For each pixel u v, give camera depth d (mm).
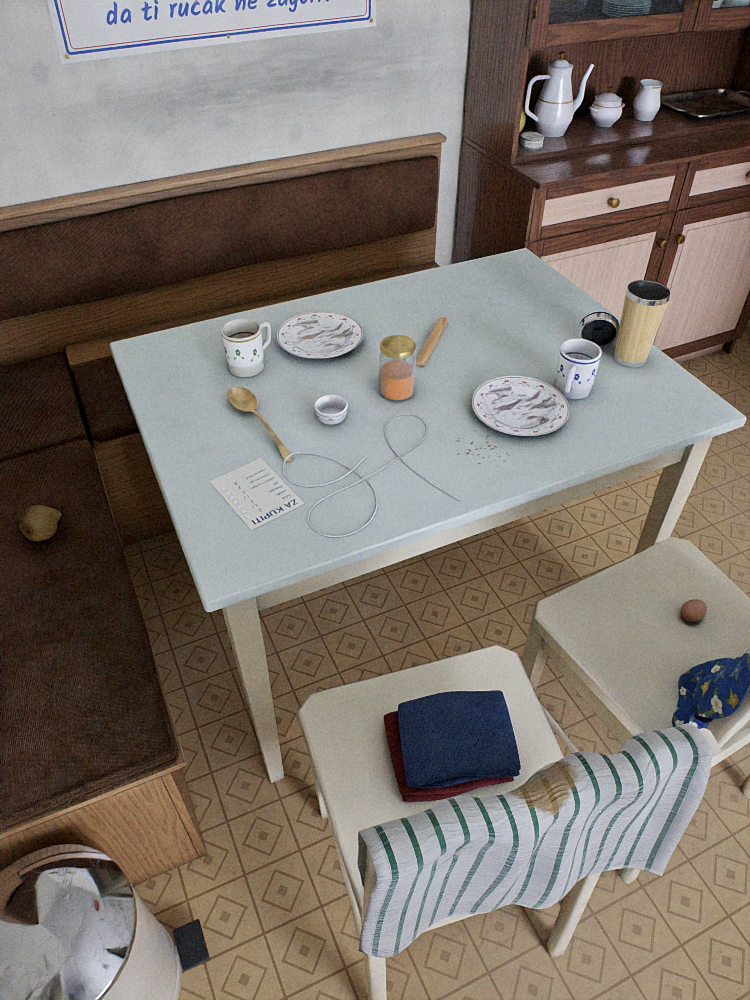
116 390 1999
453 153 2296
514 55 1911
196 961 1396
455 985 1400
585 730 1781
